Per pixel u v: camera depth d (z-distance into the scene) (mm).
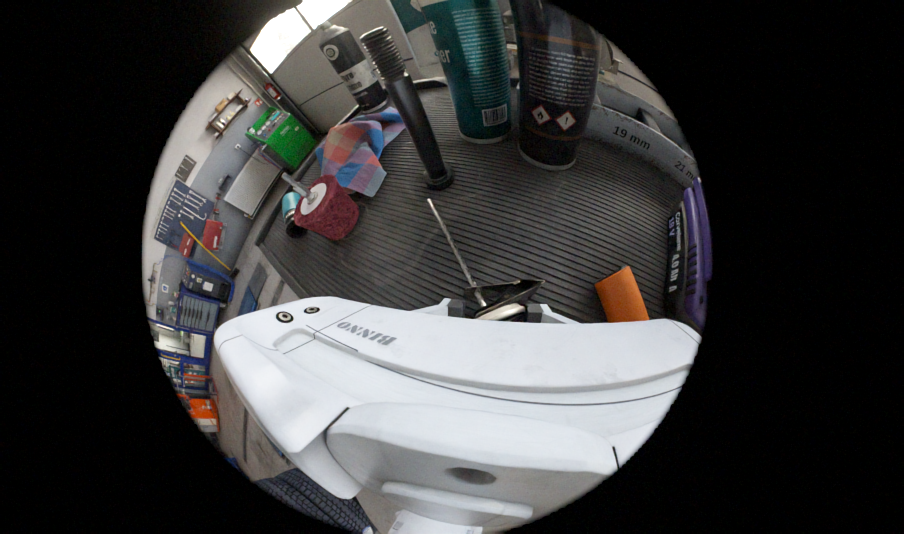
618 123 107
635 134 100
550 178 153
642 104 95
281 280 1758
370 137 247
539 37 52
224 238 2235
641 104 97
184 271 1483
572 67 59
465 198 174
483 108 146
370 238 193
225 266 2150
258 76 1461
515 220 151
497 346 53
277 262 237
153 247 888
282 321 62
